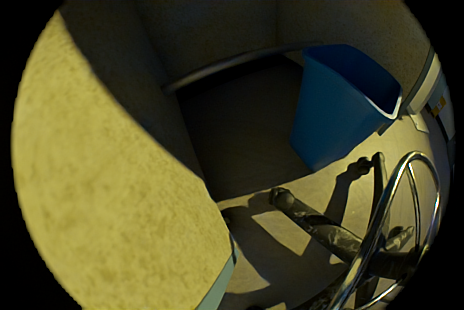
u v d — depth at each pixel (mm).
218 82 607
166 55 391
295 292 192
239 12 356
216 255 117
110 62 73
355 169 337
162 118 190
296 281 213
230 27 402
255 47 521
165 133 176
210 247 118
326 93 181
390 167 295
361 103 121
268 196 353
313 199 326
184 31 348
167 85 254
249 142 446
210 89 619
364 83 239
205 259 92
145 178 83
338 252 152
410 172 71
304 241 273
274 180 373
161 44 347
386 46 115
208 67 265
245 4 331
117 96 80
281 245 280
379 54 153
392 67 133
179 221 97
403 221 162
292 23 368
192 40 390
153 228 62
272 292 207
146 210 66
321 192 330
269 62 628
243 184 381
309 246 262
